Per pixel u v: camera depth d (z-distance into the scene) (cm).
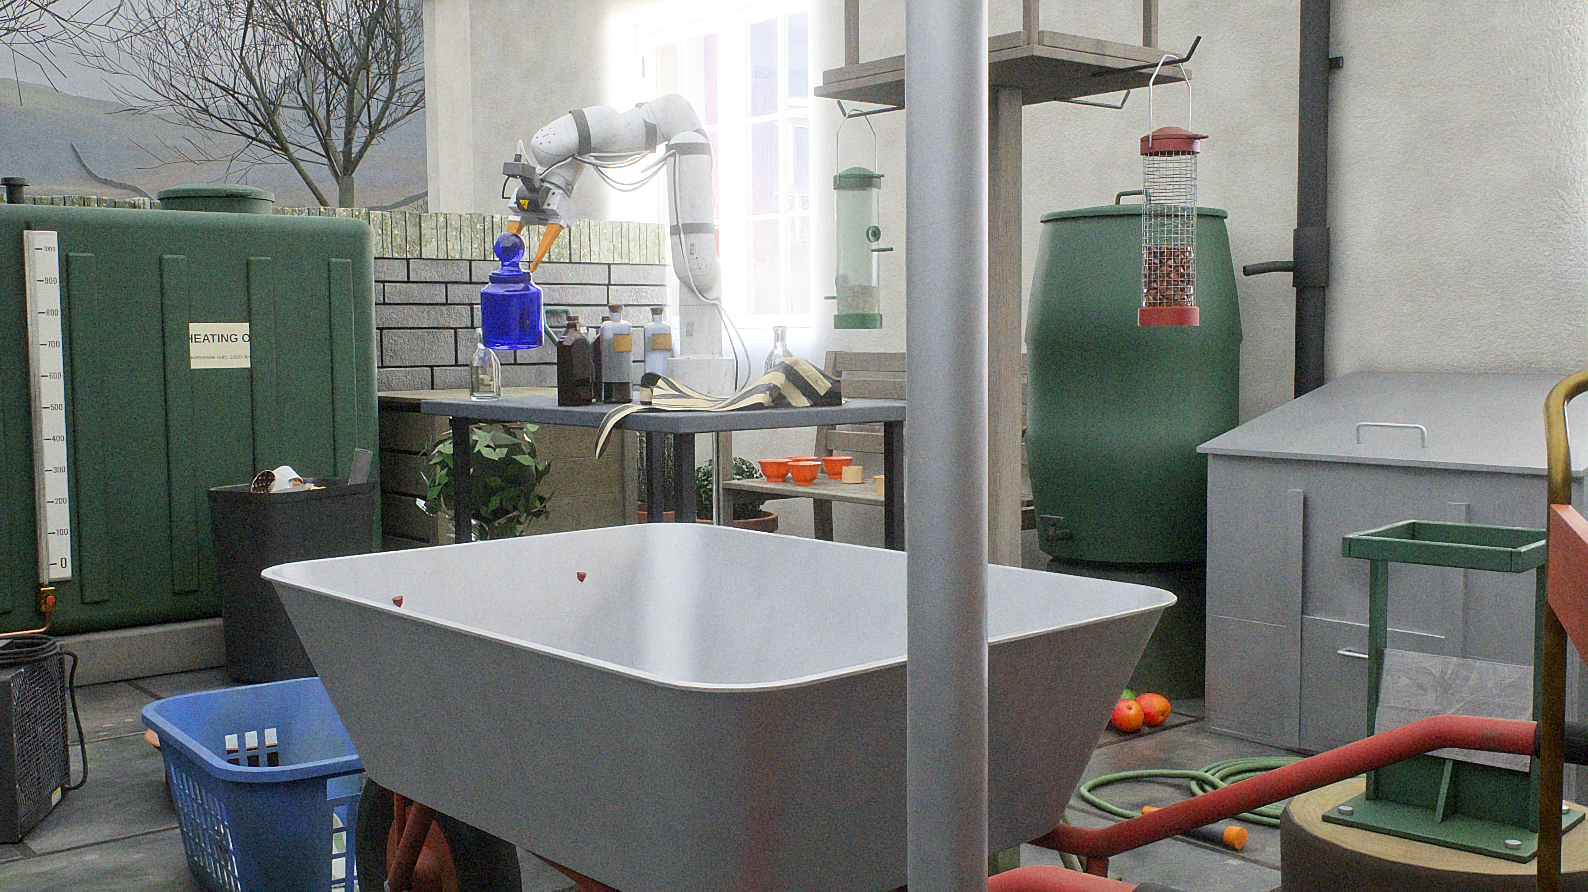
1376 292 371.8
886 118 498.0
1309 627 322.9
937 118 81.1
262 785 225.5
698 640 203.4
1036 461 385.8
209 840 244.7
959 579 82.9
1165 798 296.5
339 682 166.0
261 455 430.8
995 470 220.6
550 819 141.6
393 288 521.9
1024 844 270.9
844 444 504.4
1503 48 345.3
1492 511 293.0
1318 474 320.7
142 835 280.7
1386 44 366.3
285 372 435.0
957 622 83.0
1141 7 419.5
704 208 278.1
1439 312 360.0
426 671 148.8
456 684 145.1
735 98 577.2
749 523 514.5
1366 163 371.9
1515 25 342.9
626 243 579.2
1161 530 370.5
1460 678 174.8
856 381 502.4
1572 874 159.6
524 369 554.9
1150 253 197.2
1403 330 367.0
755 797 121.3
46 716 292.8
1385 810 177.6
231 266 424.0
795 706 118.6
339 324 442.9
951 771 83.5
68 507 398.9
